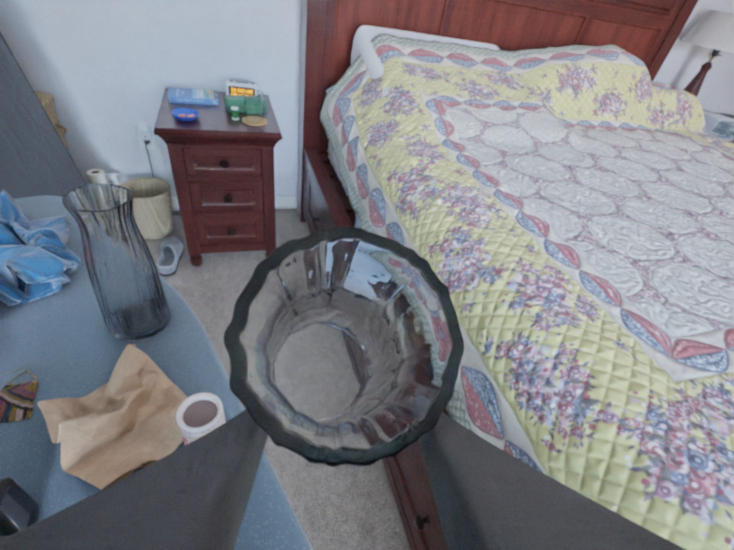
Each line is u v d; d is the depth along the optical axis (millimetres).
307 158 1905
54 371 488
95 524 69
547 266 784
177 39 1673
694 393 583
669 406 553
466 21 1835
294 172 2224
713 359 642
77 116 1746
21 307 555
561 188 1115
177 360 527
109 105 1755
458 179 1050
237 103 1575
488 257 812
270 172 1621
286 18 1739
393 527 1108
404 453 1022
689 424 534
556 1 1887
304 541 391
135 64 1686
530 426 623
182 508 74
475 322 758
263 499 413
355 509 1129
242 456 94
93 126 1789
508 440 679
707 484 473
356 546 1059
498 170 1149
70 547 64
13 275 537
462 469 92
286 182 2249
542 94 1661
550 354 637
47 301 570
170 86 1776
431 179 1039
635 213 1056
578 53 1745
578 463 549
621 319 689
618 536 72
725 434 528
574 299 717
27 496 354
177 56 1712
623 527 74
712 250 959
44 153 1320
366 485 1184
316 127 1925
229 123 1499
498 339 705
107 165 1912
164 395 482
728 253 951
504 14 1866
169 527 69
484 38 1911
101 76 1679
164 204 1853
